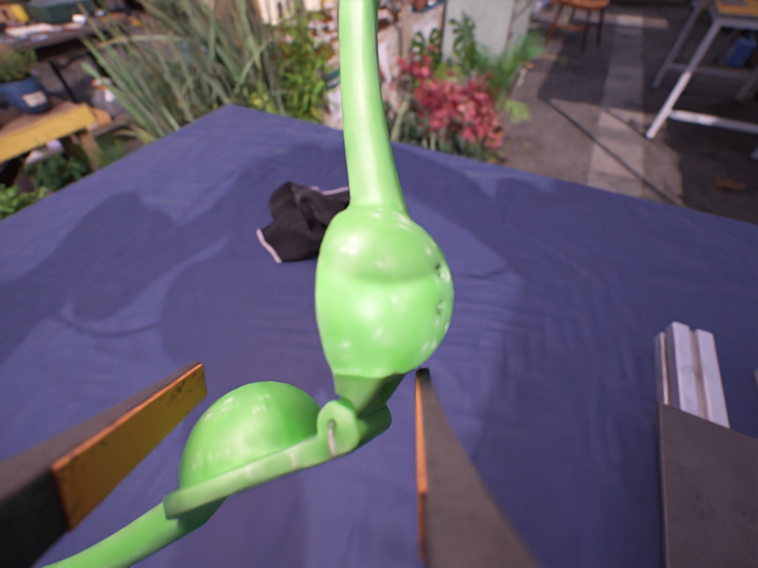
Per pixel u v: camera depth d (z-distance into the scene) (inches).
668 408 12.92
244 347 16.91
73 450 3.00
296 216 21.40
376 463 13.38
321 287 3.62
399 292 3.59
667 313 18.06
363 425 3.93
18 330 17.70
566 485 12.83
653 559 11.38
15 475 2.67
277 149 30.31
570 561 11.36
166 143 31.25
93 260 21.11
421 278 3.74
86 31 82.43
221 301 18.86
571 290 19.17
